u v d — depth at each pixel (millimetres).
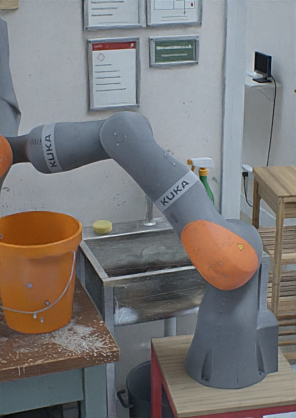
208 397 2100
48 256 2006
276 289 3178
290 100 4470
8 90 2410
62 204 2676
